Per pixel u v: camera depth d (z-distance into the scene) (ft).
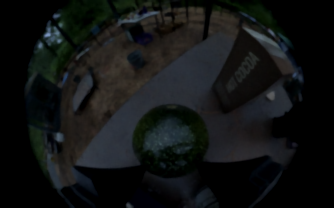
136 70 5.012
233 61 0.261
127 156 0.461
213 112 0.470
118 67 5.508
